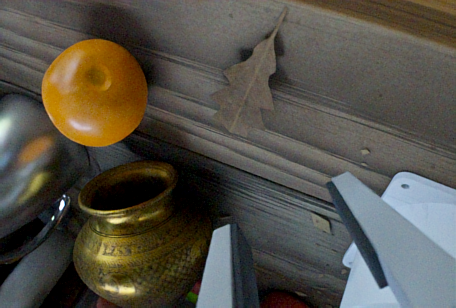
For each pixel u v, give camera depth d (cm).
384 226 7.6
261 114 26.3
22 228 64.4
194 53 24.9
